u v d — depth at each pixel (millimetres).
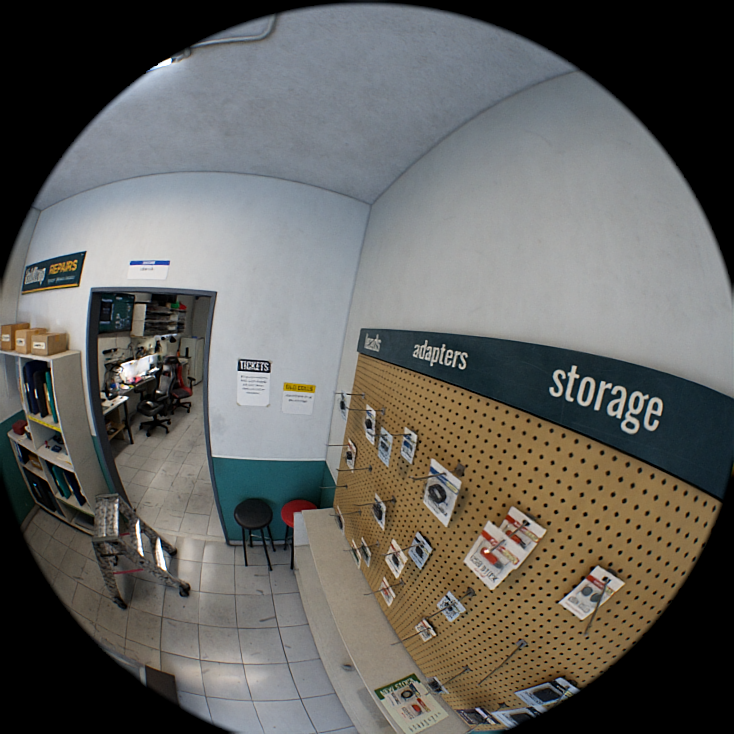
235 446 1258
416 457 599
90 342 653
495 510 340
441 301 592
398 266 837
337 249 1229
